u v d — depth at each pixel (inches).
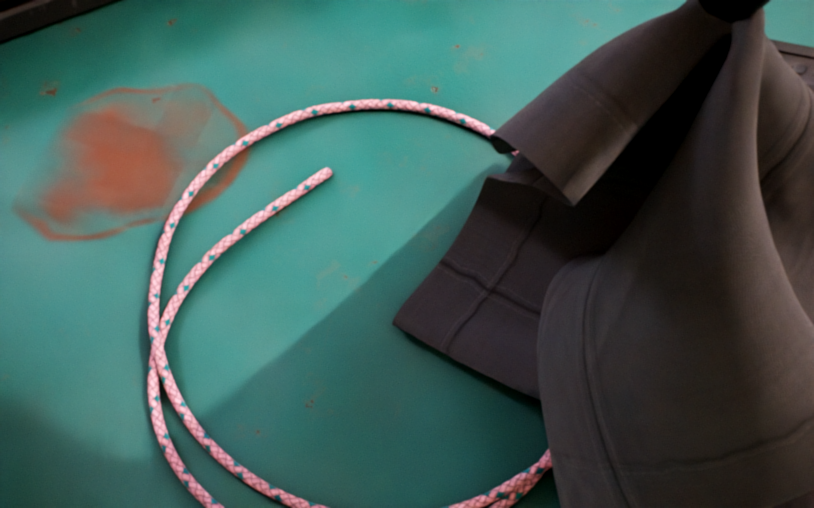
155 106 21.70
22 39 22.49
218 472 18.57
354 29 22.33
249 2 22.70
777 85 13.36
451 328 19.25
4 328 19.80
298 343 19.50
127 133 21.40
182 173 21.04
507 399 18.95
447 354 19.06
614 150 12.84
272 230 20.46
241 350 19.48
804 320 13.64
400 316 19.39
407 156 21.04
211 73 21.99
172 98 21.77
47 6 22.15
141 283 20.09
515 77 21.72
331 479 18.46
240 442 18.78
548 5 22.43
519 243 19.81
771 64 13.03
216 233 20.48
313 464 18.58
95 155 21.21
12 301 20.02
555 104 12.87
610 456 15.45
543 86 21.61
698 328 13.46
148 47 22.30
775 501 14.68
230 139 21.33
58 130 21.54
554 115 12.79
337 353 19.40
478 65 21.87
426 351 19.36
